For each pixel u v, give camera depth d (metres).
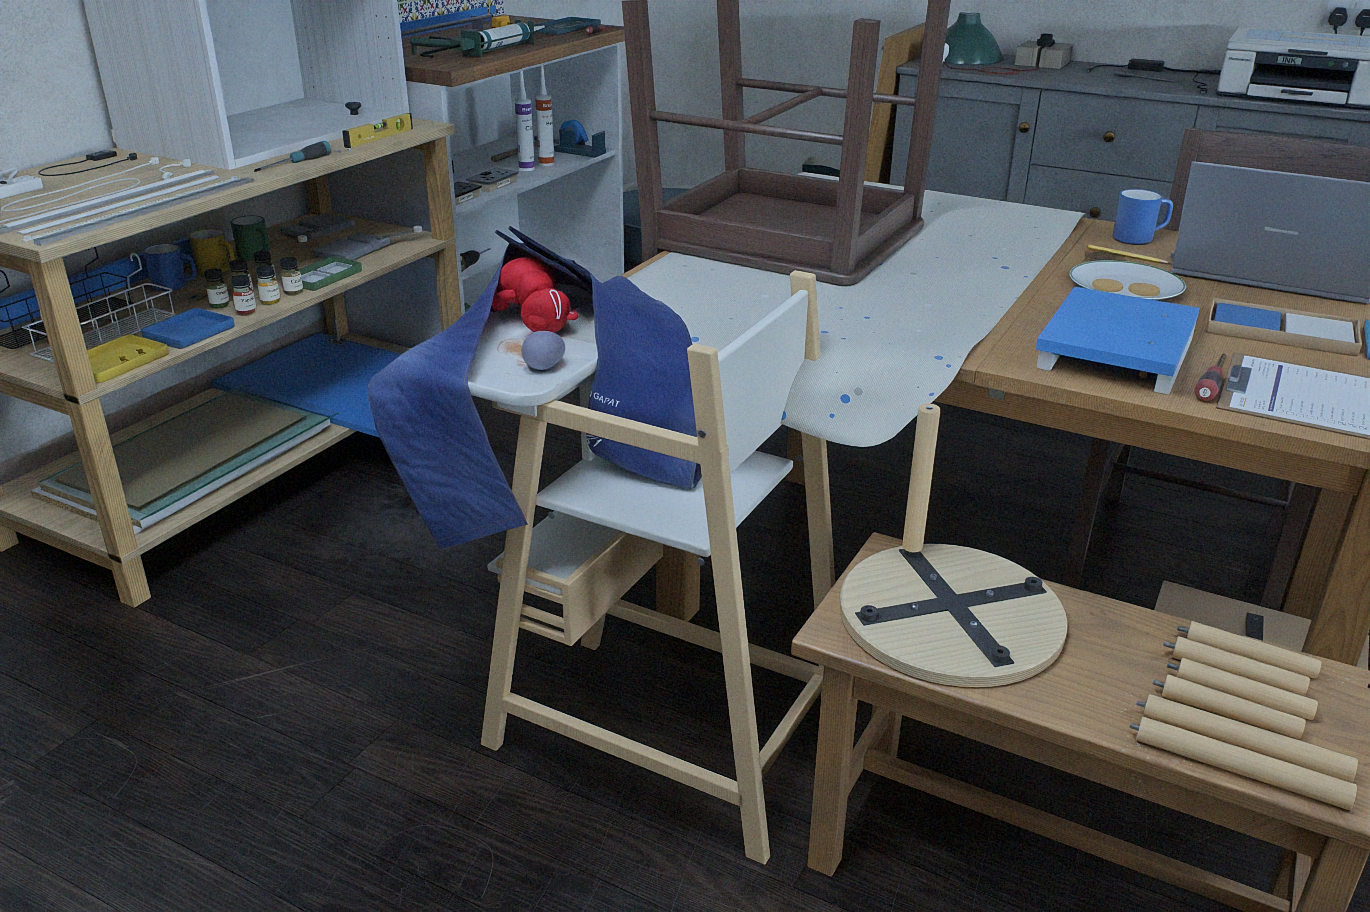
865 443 1.753
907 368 1.794
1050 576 2.611
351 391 3.071
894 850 1.907
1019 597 1.727
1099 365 1.804
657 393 1.806
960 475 3.013
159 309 2.619
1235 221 2.049
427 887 1.830
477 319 1.810
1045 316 1.983
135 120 2.638
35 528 2.526
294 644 2.364
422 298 3.354
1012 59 3.894
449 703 2.211
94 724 2.151
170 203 2.308
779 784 2.034
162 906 1.795
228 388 3.092
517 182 3.485
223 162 2.558
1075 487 2.965
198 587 2.536
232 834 1.922
